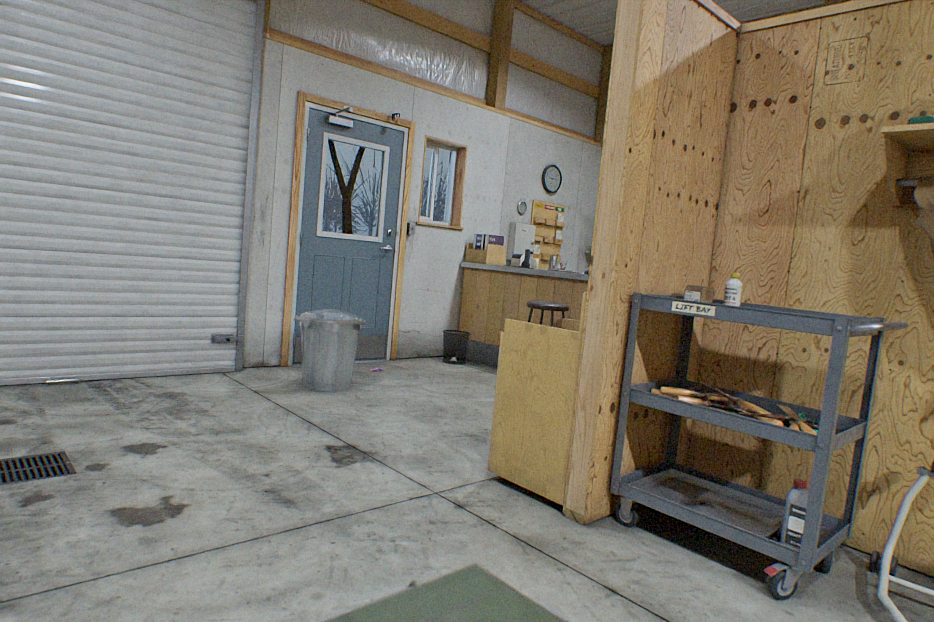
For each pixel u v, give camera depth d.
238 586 1.692
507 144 6.061
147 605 1.564
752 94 2.588
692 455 2.781
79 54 3.526
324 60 4.622
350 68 4.780
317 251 4.796
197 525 2.024
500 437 2.646
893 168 2.041
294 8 4.591
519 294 5.305
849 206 2.311
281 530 2.047
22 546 1.781
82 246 3.647
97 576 1.670
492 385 4.728
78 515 2.008
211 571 1.755
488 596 0.790
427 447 3.074
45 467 2.384
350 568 1.847
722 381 2.680
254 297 4.491
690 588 1.908
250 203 4.288
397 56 5.264
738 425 1.978
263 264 4.505
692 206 2.542
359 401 3.863
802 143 2.438
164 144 3.893
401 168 5.230
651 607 1.779
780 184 2.501
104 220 3.710
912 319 2.157
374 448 2.983
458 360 5.689
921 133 1.908
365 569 1.849
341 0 4.851
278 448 2.853
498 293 5.498
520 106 6.373
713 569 2.047
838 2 5.301
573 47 6.815
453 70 5.713
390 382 4.500
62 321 3.611
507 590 0.809
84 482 2.269
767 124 2.541
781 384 2.493
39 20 3.378
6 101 3.320
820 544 2.012
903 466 2.173
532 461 2.507
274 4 4.486
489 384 4.755
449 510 2.338
